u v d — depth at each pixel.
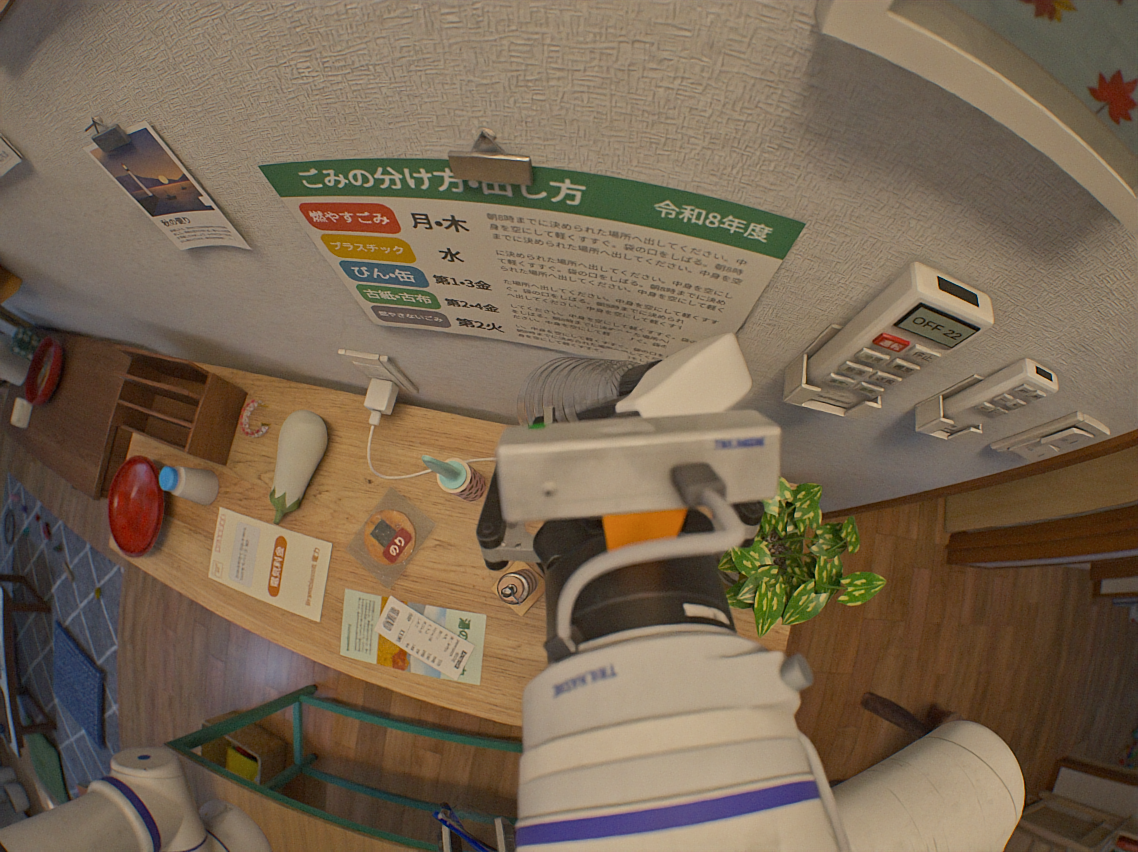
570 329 0.367
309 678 1.382
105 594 1.407
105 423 0.676
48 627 1.331
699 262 0.247
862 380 0.285
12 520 1.463
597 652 0.132
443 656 0.602
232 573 0.623
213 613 1.423
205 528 0.641
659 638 0.131
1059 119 0.072
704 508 0.651
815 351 0.307
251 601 0.616
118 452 0.714
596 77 0.147
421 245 0.283
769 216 0.197
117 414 0.594
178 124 0.167
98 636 1.354
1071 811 0.840
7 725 0.770
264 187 0.234
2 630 0.929
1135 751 0.968
